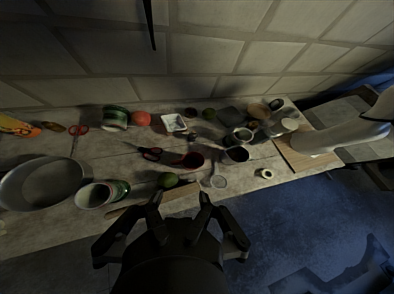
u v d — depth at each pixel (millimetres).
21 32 250
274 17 318
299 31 369
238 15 297
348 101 658
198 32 317
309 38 400
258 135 466
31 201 338
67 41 281
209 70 443
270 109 666
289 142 570
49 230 321
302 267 1061
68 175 379
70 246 899
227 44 363
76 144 424
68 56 310
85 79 380
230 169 475
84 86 403
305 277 1031
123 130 465
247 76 517
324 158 560
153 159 446
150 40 312
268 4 288
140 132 486
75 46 292
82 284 827
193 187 367
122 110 434
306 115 753
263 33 354
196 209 1133
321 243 1169
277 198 1298
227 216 133
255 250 1063
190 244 95
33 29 250
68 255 877
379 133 342
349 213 1347
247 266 1006
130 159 434
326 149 472
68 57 312
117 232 103
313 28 368
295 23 343
